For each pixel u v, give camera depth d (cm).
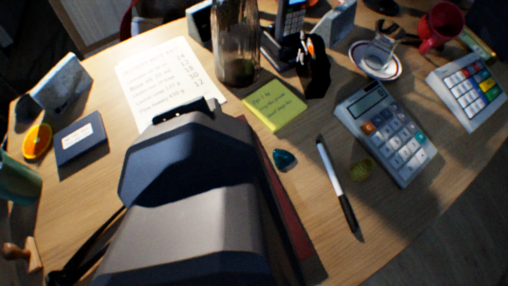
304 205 33.0
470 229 112.2
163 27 51.2
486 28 47.6
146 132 8.7
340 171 35.0
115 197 34.0
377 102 37.8
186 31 50.1
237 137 8.0
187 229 5.7
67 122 40.4
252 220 5.7
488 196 120.1
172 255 5.1
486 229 110.9
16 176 28.9
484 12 45.9
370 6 53.6
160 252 5.3
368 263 29.0
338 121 38.9
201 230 5.5
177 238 5.5
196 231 5.6
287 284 5.8
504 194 119.5
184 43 48.1
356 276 28.4
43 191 34.4
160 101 41.2
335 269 29.0
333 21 41.2
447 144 36.5
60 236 31.2
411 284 102.8
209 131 7.6
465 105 36.8
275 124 37.8
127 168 8.0
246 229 5.4
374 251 29.7
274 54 43.7
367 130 35.5
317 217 32.2
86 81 43.2
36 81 174.5
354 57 44.0
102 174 35.6
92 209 33.1
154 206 7.3
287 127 38.5
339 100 40.8
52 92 37.9
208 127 7.7
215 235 5.2
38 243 30.5
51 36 203.9
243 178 7.4
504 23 41.7
